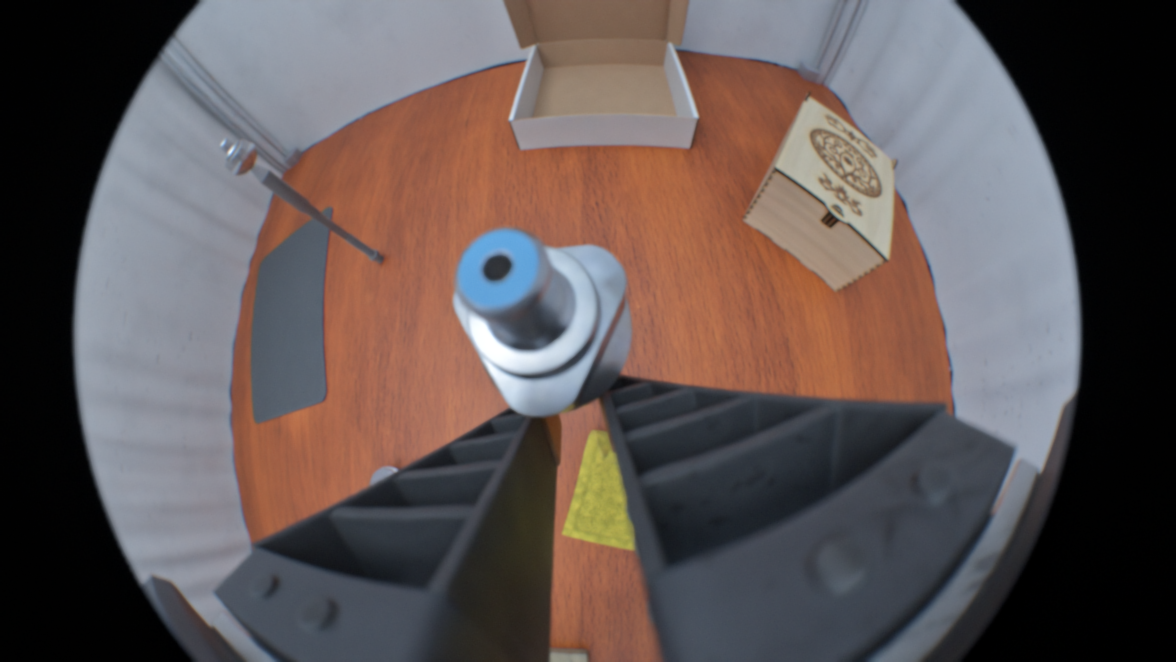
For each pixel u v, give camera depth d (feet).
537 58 1.372
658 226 1.179
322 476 1.097
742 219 1.144
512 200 1.277
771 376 1.009
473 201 1.302
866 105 1.056
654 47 1.292
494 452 0.185
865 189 0.758
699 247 1.143
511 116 1.152
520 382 0.170
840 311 1.022
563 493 1.002
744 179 1.194
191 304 0.941
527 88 1.275
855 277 0.887
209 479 0.888
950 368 2.040
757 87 1.345
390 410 1.131
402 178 1.409
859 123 1.209
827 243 0.888
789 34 1.110
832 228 0.816
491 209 1.279
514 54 1.526
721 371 1.036
